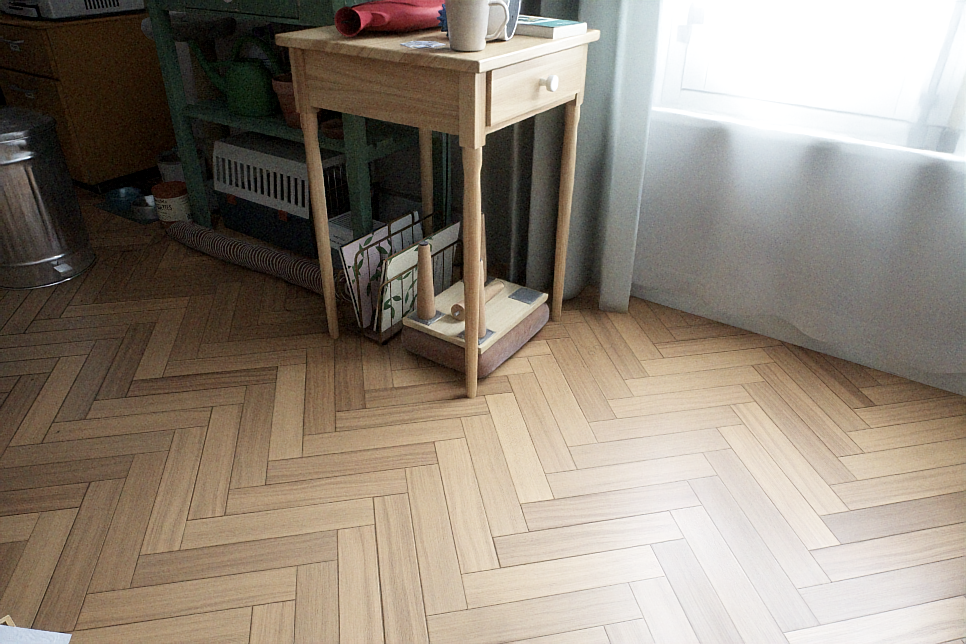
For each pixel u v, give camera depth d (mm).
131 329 1667
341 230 1862
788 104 1363
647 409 1417
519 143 1657
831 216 1423
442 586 1035
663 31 1514
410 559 1079
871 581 1046
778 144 1479
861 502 1191
